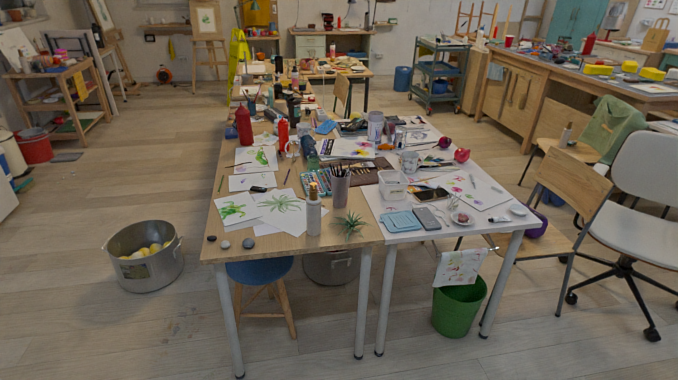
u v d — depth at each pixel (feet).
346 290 6.848
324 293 6.775
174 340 5.867
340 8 19.054
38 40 13.213
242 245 4.213
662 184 6.388
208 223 4.567
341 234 4.419
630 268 6.541
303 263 7.250
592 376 5.454
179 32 18.178
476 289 5.980
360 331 5.287
